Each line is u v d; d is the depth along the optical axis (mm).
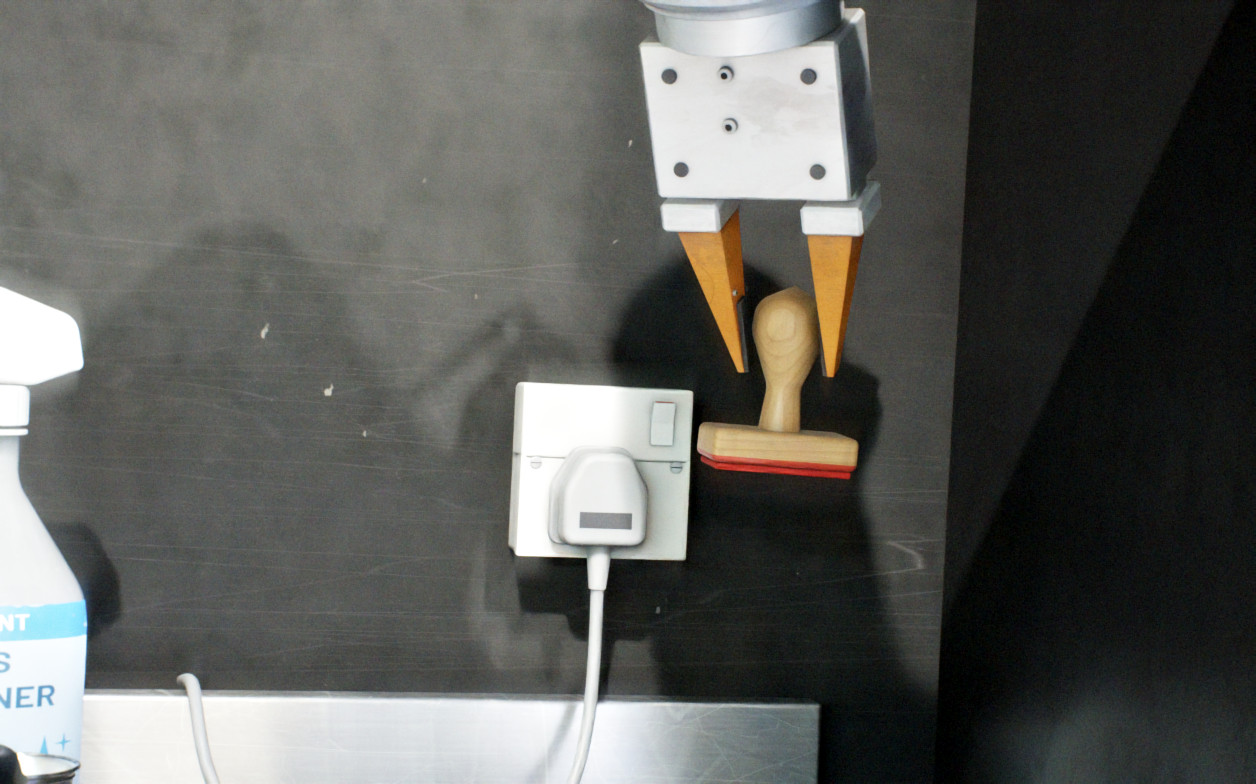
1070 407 1051
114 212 1152
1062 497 1055
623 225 1204
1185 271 945
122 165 1152
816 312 967
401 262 1182
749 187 922
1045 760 1063
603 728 1183
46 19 1142
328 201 1173
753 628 1227
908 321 1237
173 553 1165
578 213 1199
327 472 1179
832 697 1238
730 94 906
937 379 1242
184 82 1156
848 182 907
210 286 1163
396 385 1184
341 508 1181
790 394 975
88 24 1146
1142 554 972
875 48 1227
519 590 1201
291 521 1176
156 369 1160
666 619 1218
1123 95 1011
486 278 1191
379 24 1174
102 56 1148
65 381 1151
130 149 1153
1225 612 900
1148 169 983
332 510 1180
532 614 1203
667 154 928
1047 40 1097
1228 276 909
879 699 1243
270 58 1164
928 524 1244
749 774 1199
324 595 1181
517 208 1192
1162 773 947
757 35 875
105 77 1149
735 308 969
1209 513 915
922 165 1235
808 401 1228
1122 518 993
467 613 1196
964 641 1168
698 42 883
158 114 1155
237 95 1162
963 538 1175
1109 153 1022
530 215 1194
